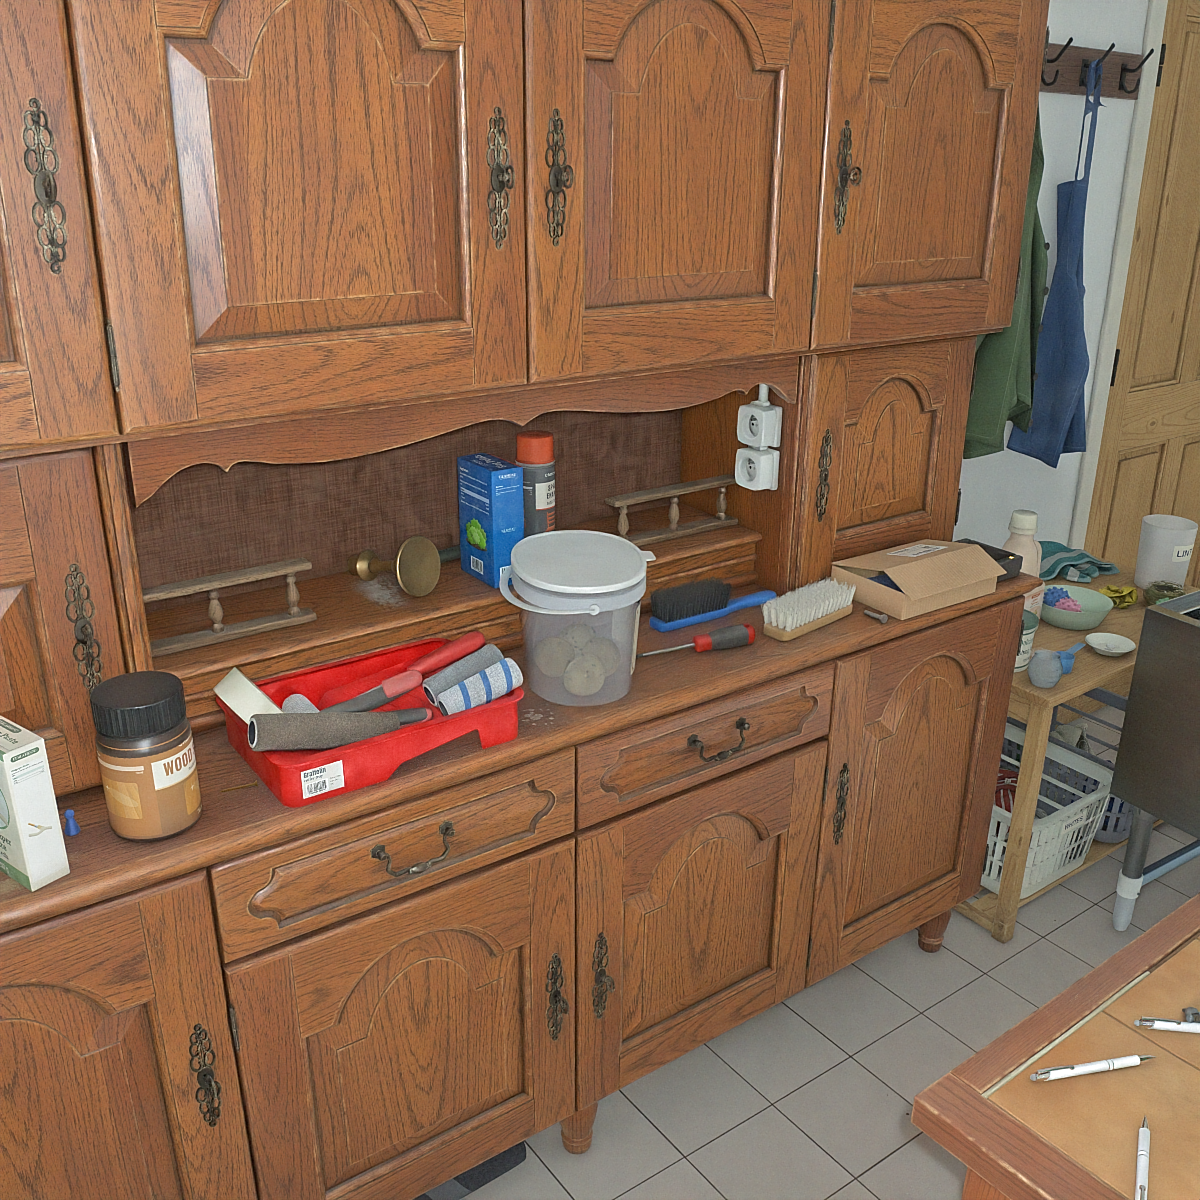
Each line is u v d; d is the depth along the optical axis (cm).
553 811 159.4
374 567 176.2
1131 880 245.3
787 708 182.6
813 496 196.3
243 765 145.0
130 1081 133.2
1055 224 266.3
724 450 206.7
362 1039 152.0
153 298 118.6
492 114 134.4
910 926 226.0
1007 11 179.9
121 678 129.0
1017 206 195.7
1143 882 248.4
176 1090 136.8
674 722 168.2
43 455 122.7
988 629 209.9
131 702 123.5
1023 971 239.2
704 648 178.1
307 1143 151.5
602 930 172.9
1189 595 233.1
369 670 162.1
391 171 129.6
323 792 137.3
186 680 149.8
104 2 107.4
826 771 193.6
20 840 117.0
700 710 170.9
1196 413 332.4
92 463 126.0
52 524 125.2
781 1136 198.4
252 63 117.3
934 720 208.9
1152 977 125.3
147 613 165.9
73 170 110.4
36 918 119.1
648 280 155.7
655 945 181.7
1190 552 275.6
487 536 174.8
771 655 178.4
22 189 108.3
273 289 125.9
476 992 161.6
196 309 122.7
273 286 125.8
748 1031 222.6
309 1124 150.7
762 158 161.0
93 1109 131.0
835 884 205.8
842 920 210.8
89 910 123.6
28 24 104.3
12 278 110.4
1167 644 223.1
